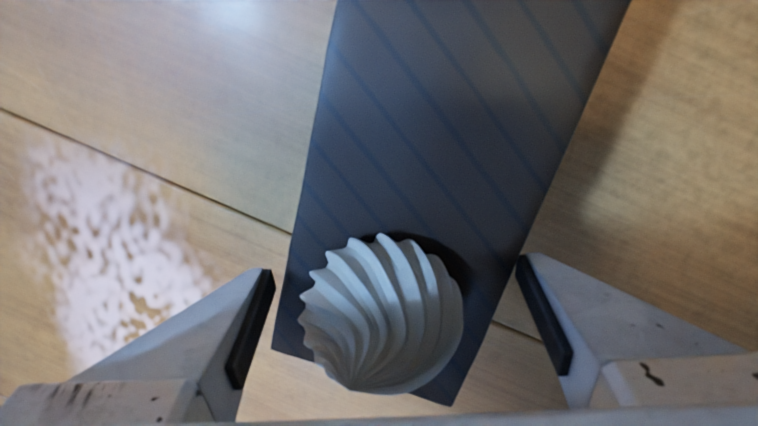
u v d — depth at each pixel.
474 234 0.091
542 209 0.128
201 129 0.136
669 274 0.129
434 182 0.088
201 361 0.069
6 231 0.164
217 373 0.072
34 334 0.183
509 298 0.140
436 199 0.089
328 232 0.096
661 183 0.120
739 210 0.119
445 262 0.094
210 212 0.146
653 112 0.113
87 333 0.176
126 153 0.143
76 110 0.140
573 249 0.131
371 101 0.084
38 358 0.188
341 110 0.085
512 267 0.092
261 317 0.090
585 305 0.076
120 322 0.172
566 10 0.073
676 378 0.056
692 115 0.112
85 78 0.135
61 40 0.132
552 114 0.079
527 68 0.077
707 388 0.054
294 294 0.103
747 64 0.106
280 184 0.138
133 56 0.130
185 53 0.127
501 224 0.089
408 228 0.092
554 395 0.152
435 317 0.080
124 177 0.147
